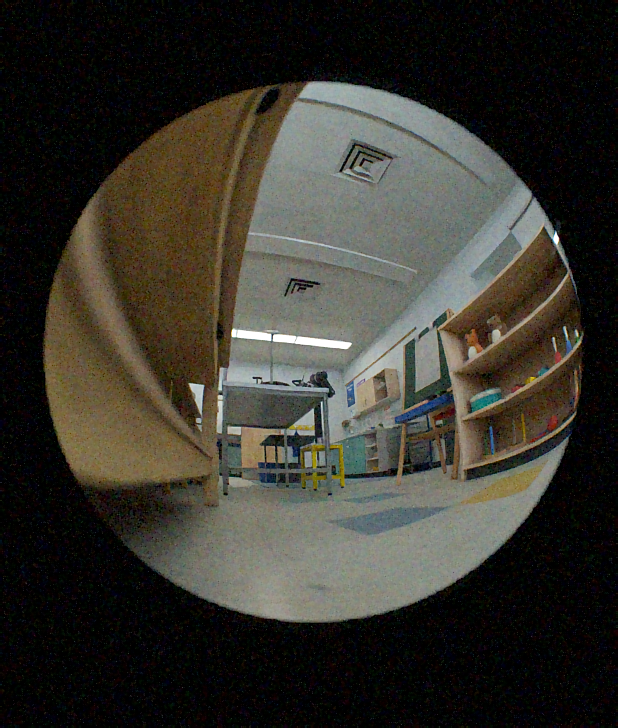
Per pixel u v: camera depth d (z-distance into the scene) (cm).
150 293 55.9
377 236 323.5
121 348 10.6
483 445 118.1
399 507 82.2
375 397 502.1
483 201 232.7
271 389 191.9
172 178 29.1
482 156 152.7
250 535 51.7
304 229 312.2
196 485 197.2
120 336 10.3
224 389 181.7
